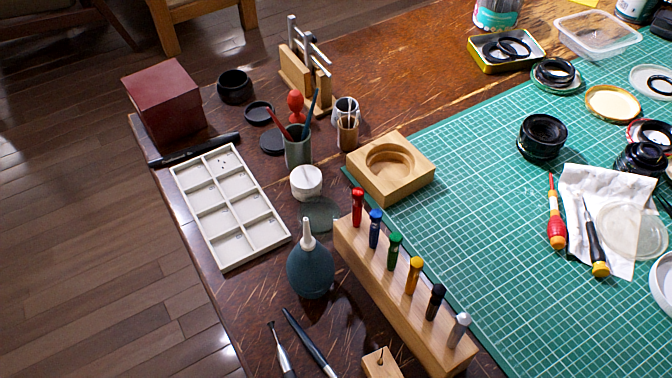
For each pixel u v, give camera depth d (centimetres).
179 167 68.6
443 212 63.5
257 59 207.3
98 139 179.7
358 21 223.5
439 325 48.4
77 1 241.5
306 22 224.0
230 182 67.5
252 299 56.7
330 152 71.0
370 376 48.9
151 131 69.6
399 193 63.4
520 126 73.1
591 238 59.1
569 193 63.3
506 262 58.6
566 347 51.9
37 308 137.4
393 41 87.7
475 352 46.8
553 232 58.9
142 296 139.2
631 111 74.4
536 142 65.4
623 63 82.1
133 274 143.8
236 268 59.4
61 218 157.2
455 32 89.1
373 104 77.3
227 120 75.8
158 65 72.3
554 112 74.8
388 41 87.7
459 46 86.4
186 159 70.8
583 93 77.4
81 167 171.0
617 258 58.5
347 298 56.5
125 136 180.2
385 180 63.2
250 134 73.7
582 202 63.7
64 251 149.3
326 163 69.7
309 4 233.6
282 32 219.4
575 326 53.4
